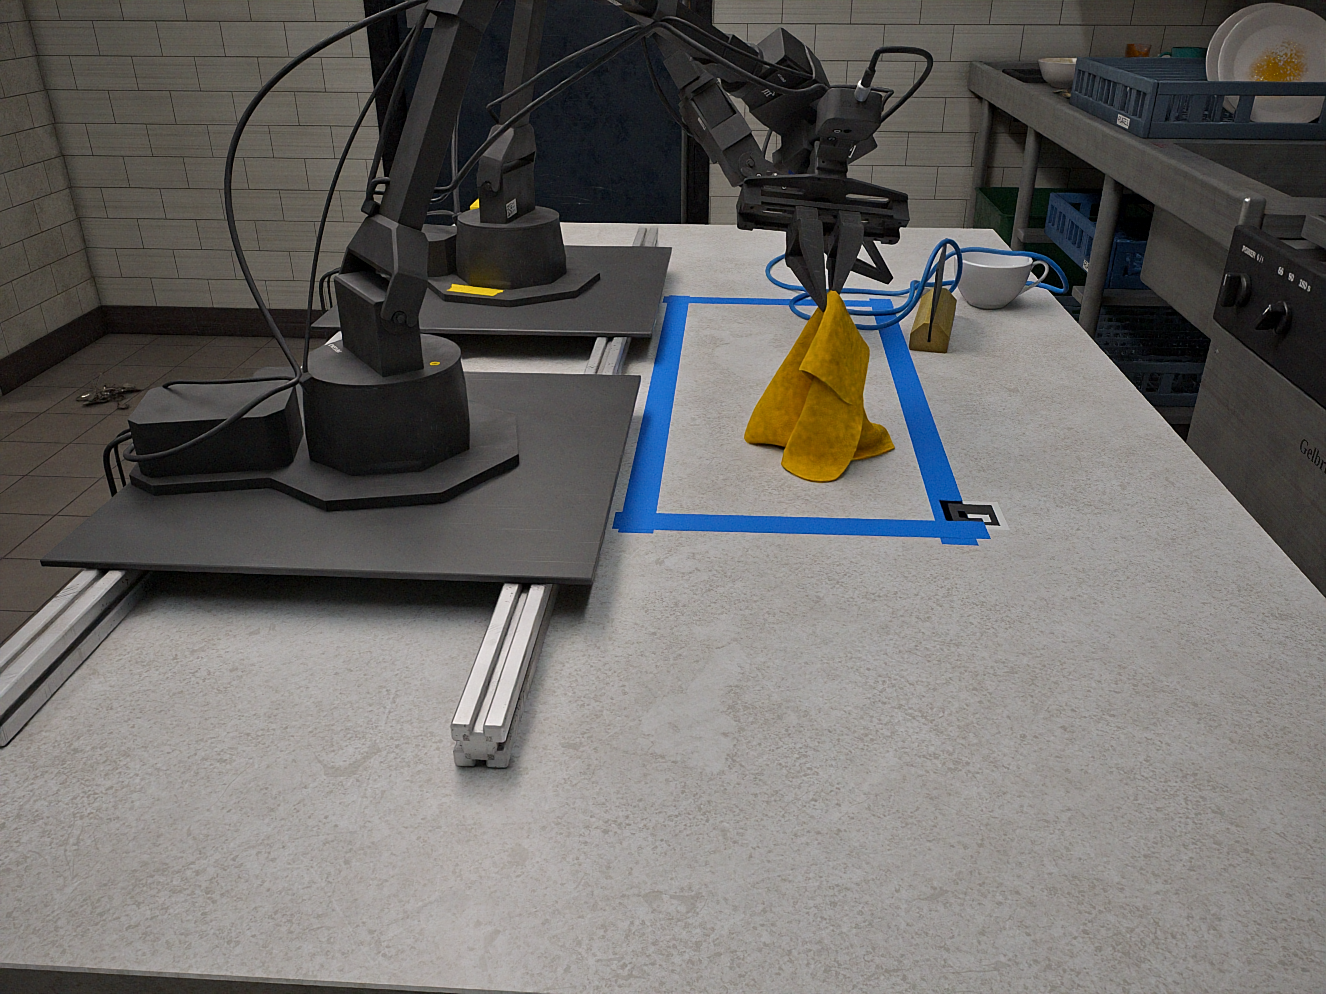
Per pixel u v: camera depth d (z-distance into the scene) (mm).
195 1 3191
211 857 533
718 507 869
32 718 629
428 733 617
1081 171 3242
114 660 681
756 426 969
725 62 834
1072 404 1067
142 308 3648
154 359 3465
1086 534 829
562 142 3384
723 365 1167
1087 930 493
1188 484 906
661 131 3348
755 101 944
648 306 1239
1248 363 1357
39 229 3326
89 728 621
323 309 1363
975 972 473
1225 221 1445
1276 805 565
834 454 915
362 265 853
